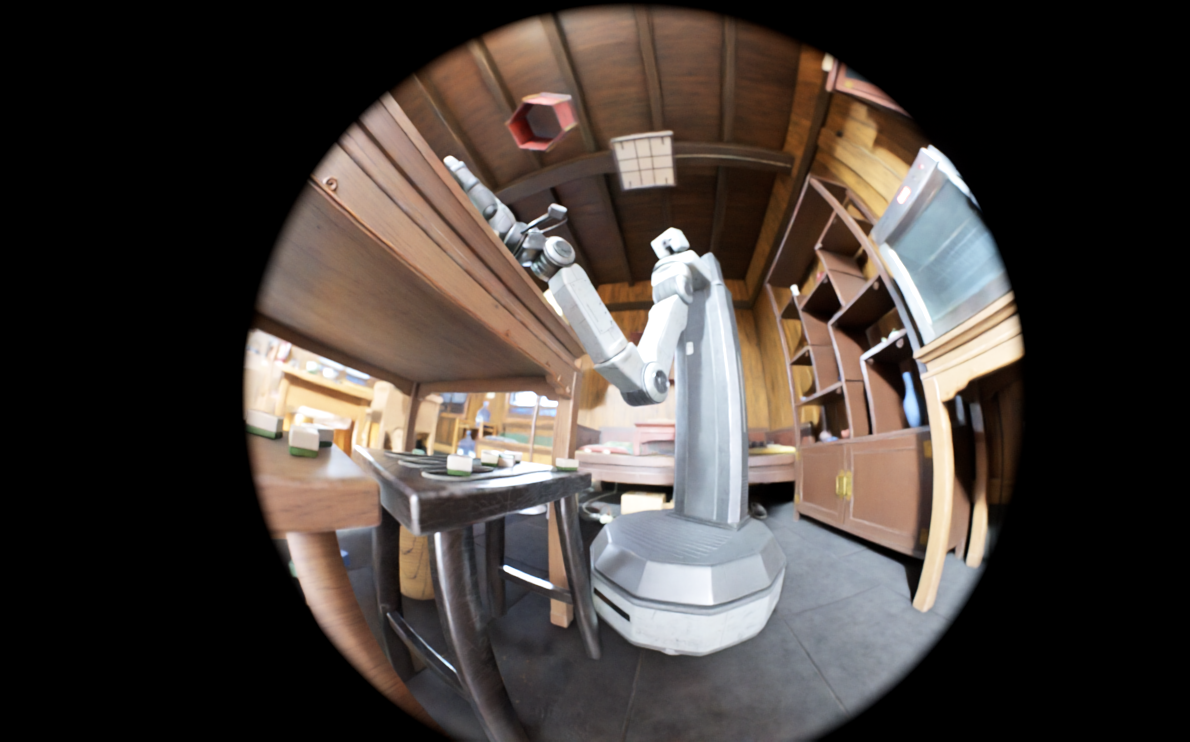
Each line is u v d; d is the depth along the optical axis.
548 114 0.630
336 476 0.054
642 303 2.949
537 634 0.303
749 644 0.268
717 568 0.333
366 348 0.333
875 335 0.736
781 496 1.817
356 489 0.063
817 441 1.330
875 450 0.536
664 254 0.802
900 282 0.313
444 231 0.155
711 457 0.645
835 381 0.958
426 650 0.081
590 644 0.269
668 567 0.355
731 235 2.120
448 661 0.133
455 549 0.125
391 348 0.354
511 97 0.588
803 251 1.116
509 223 0.259
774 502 1.615
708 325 0.752
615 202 1.838
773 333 2.109
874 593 0.247
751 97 0.587
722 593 0.295
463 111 0.544
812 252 1.096
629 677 0.213
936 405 0.229
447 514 0.115
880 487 0.477
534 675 0.182
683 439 0.741
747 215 1.798
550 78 0.511
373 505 0.073
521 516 1.159
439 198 0.124
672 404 2.542
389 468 0.119
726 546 0.421
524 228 0.272
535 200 1.719
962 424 0.229
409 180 0.084
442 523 0.109
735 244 2.243
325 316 0.163
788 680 0.133
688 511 0.656
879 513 0.448
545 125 0.704
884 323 0.657
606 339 0.407
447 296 0.171
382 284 0.163
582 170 1.269
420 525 0.091
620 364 0.420
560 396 0.481
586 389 2.774
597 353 0.419
